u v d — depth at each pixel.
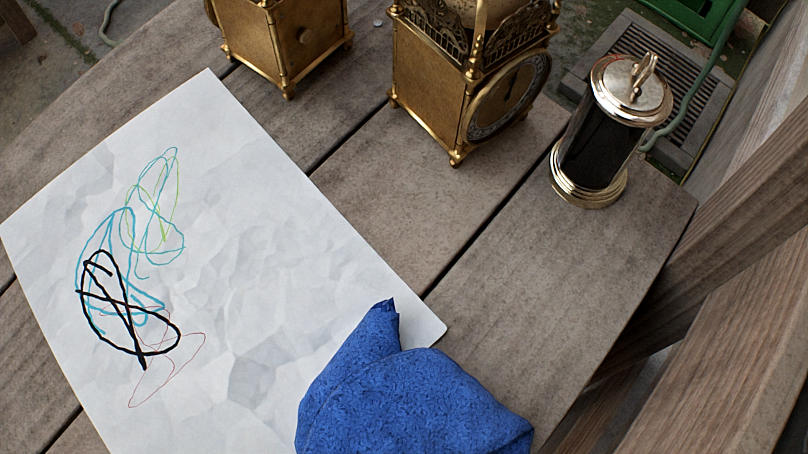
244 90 0.408
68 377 0.313
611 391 0.616
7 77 1.486
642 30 1.527
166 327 0.330
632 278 0.351
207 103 0.401
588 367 0.327
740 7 1.024
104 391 0.311
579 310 0.342
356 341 0.306
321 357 0.326
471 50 0.284
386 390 0.288
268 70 0.388
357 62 0.420
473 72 0.291
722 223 0.291
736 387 0.207
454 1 0.278
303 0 0.344
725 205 0.297
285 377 0.320
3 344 0.319
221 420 0.308
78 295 0.336
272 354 0.326
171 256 0.350
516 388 0.321
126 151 0.383
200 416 0.308
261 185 0.373
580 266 0.354
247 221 0.361
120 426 0.303
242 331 0.331
